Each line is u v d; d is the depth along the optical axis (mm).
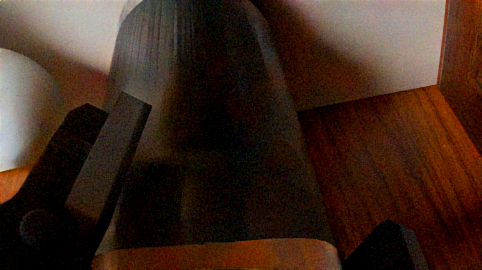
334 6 187
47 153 69
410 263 93
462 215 169
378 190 185
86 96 203
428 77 219
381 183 187
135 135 79
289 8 186
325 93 219
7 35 177
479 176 180
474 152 190
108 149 72
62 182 67
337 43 200
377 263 102
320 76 211
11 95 156
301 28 193
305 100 220
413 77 218
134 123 81
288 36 195
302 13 188
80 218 60
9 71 159
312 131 215
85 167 66
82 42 185
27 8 170
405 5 190
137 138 78
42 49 184
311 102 221
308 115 224
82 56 189
